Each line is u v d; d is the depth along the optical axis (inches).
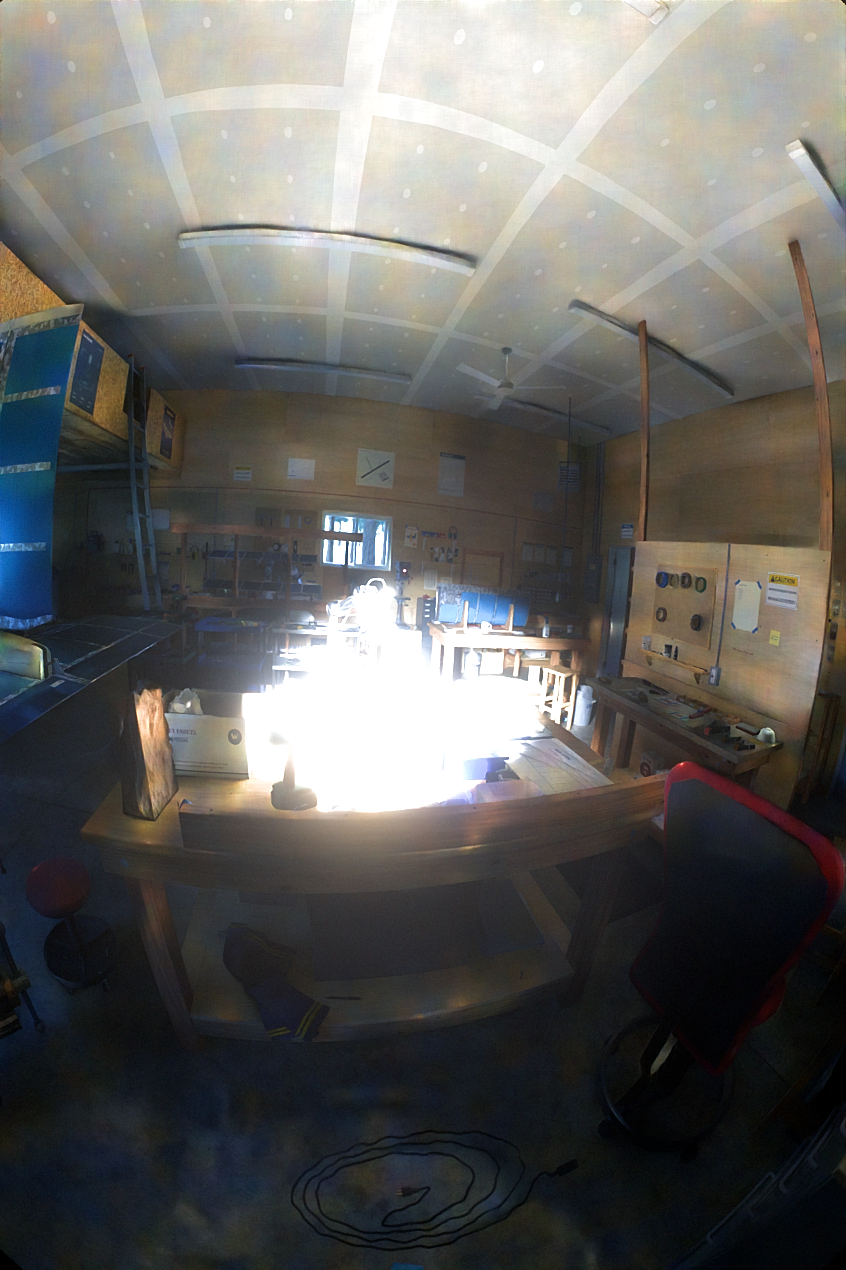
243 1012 39.45
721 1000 23.17
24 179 34.68
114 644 66.72
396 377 197.96
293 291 125.84
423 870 38.83
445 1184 25.74
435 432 253.64
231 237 87.29
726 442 158.69
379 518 256.81
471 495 264.99
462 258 105.99
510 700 82.88
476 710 75.63
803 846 18.16
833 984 32.16
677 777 31.66
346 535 172.84
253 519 234.14
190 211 75.82
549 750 60.76
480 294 124.63
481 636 177.30
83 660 54.61
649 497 218.52
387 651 237.74
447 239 97.66
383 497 251.60
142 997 41.73
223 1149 24.97
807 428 111.43
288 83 43.42
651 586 121.78
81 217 60.24
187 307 125.67
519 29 30.76
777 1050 30.46
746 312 88.31
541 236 89.96
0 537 40.07
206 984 41.74
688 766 30.52
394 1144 30.72
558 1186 23.80
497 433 263.51
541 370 176.78
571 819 41.25
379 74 43.86
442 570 267.02
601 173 61.79
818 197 33.55
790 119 21.44
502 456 266.50
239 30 27.39
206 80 36.75
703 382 143.88
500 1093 38.29
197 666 145.55
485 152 63.81
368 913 47.05
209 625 144.90
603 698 115.00
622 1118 28.85
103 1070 27.25
